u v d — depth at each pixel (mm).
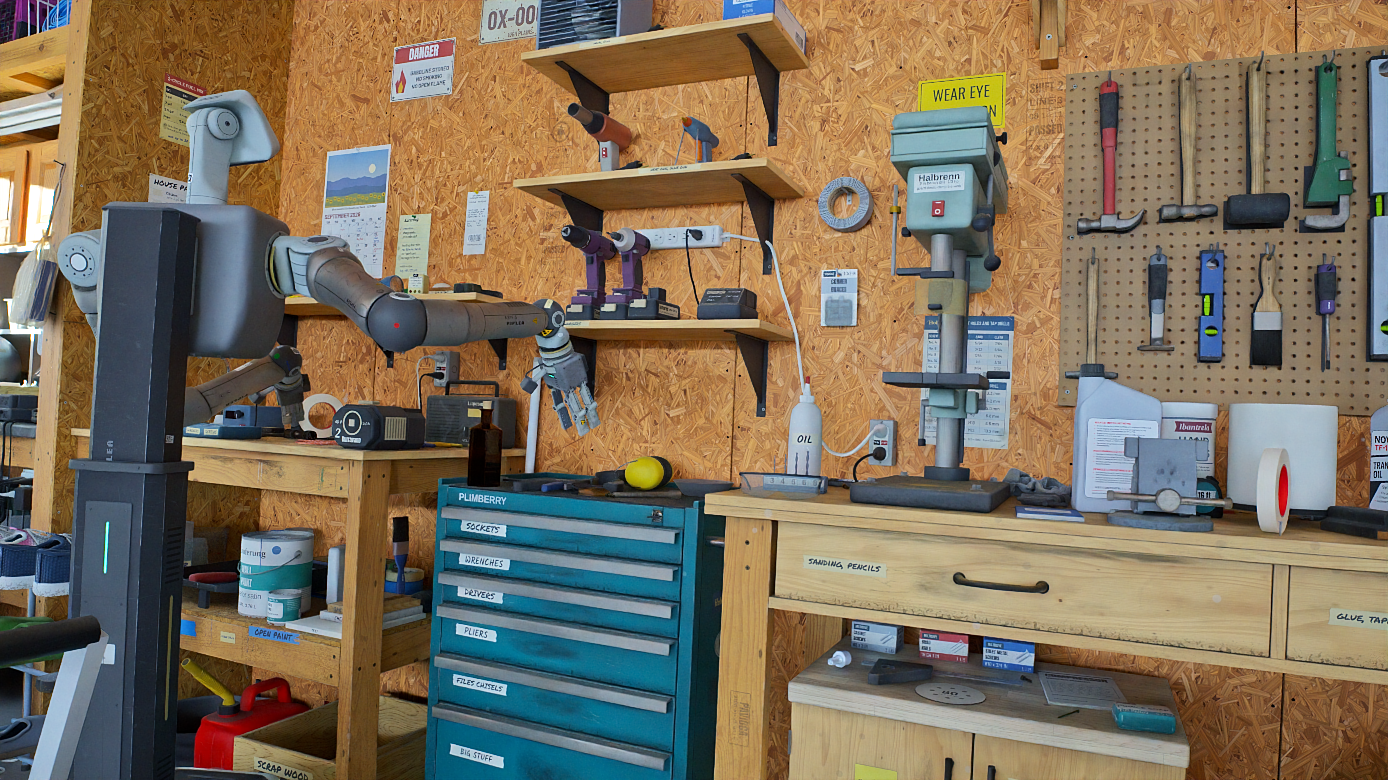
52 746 747
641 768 1756
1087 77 1891
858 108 2127
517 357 2505
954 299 1751
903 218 2069
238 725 2187
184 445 2167
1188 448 1239
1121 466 1506
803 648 2119
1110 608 1319
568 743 1799
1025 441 1934
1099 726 1403
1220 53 1807
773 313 2193
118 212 1424
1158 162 1825
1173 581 1285
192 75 2631
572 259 2444
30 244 3035
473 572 1969
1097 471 1515
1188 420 1683
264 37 2860
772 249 2171
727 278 2248
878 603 1464
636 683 1770
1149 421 1498
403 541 2413
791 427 1870
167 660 1436
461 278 2602
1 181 3104
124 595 1386
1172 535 1263
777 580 1539
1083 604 1335
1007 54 1987
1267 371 1725
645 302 2025
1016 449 1941
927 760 1511
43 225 2972
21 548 1901
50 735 749
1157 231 1820
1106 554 1325
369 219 2764
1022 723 1426
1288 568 1226
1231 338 1755
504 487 2007
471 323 1483
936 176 1581
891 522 1433
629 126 2390
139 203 1538
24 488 2380
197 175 1597
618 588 1797
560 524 1831
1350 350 1668
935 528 1404
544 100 2510
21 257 3165
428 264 2658
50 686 1853
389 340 1396
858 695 1541
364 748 1940
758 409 2192
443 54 2674
